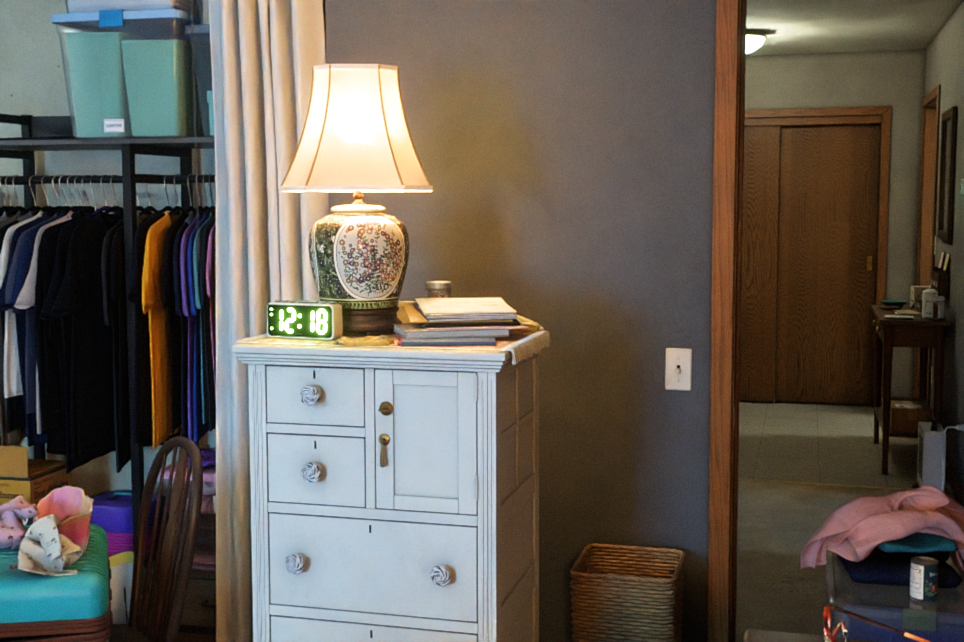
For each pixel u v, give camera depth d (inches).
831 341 335.84
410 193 134.97
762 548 198.37
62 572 99.45
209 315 151.55
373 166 104.90
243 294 141.46
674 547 130.67
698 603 130.53
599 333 130.73
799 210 334.95
